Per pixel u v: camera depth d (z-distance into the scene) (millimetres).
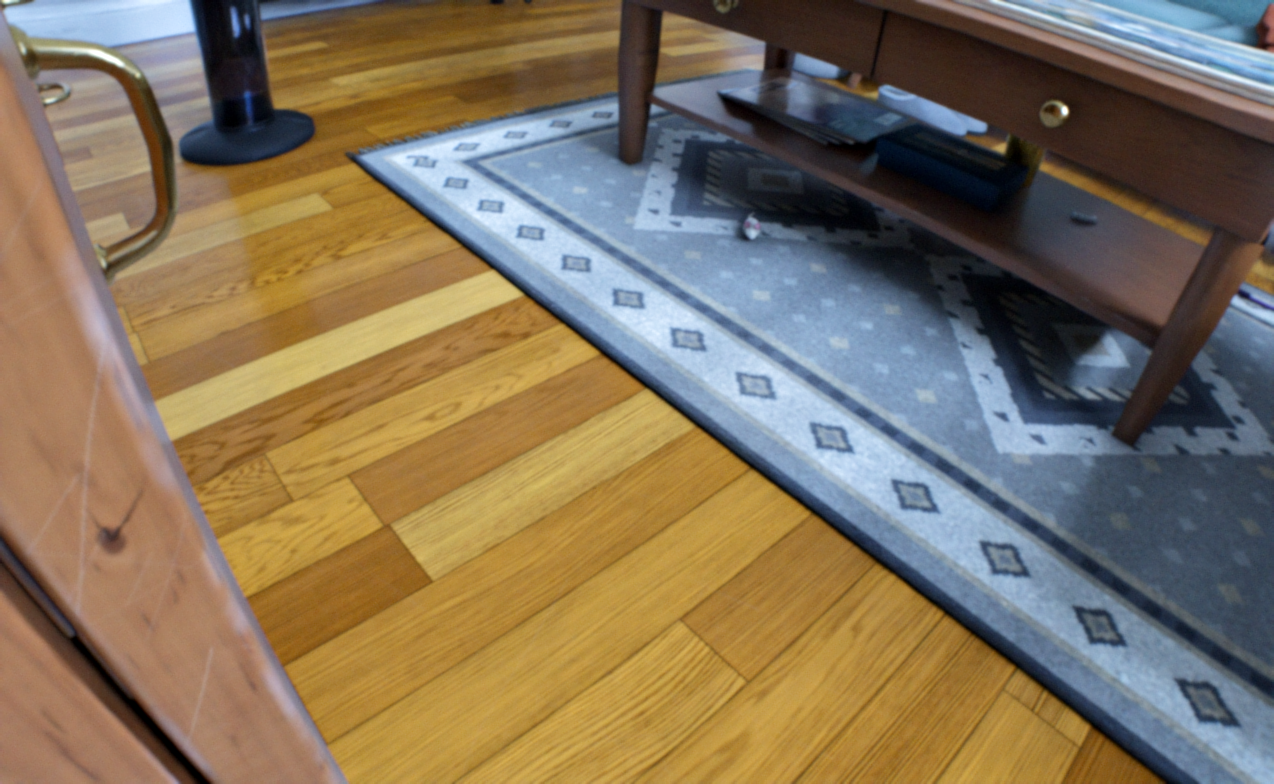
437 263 1053
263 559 625
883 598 655
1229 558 703
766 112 1240
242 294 954
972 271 1167
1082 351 1009
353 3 2475
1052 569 681
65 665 70
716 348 932
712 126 1207
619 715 548
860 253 1174
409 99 1627
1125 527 731
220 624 84
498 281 1027
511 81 1774
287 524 660
